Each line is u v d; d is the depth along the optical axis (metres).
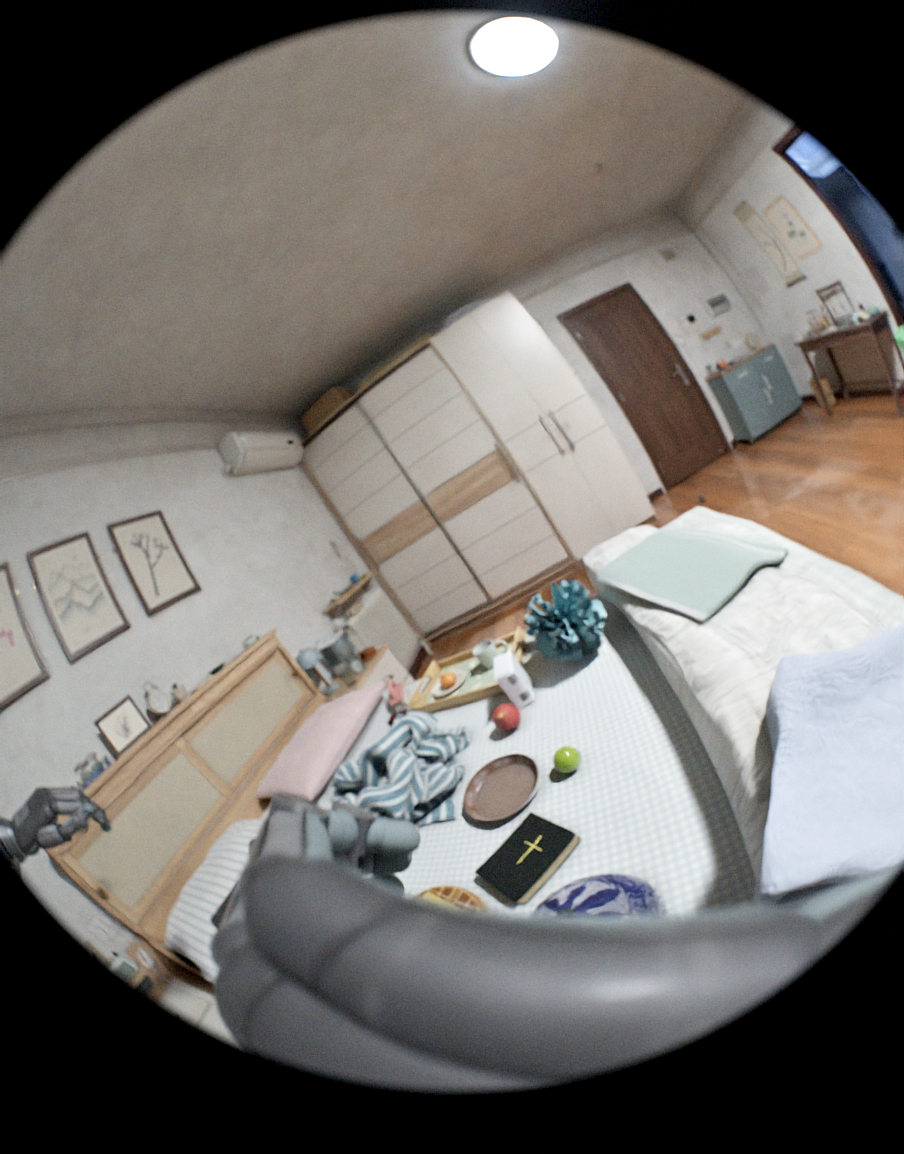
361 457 2.921
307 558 2.473
